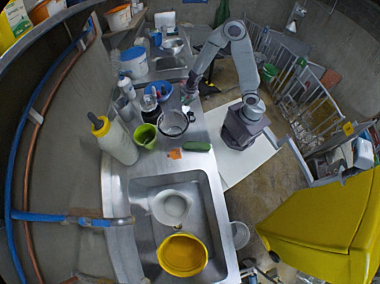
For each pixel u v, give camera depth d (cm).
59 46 20.7
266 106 205.5
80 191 35.2
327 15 94.6
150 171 63.3
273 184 151.5
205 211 83.6
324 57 163.6
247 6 180.0
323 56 165.0
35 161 17.0
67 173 30.3
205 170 65.5
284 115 190.1
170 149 69.0
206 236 76.3
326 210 63.4
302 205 100.0
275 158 166.7
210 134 83.9
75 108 37.4
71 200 29.0
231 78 228.1
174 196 86.1
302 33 188.6
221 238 52.1
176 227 77.4
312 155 173.3
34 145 17.1
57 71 23.8
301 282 84.2
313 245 45.9
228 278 42.5
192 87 54.3
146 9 78.5
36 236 9.6
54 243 14.4
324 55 161.2
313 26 147.3
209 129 85.4
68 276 11.7
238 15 204.2
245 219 132.8
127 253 44.7
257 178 154.0
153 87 77.0
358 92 112.0
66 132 32.1
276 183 152.1
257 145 83.0
